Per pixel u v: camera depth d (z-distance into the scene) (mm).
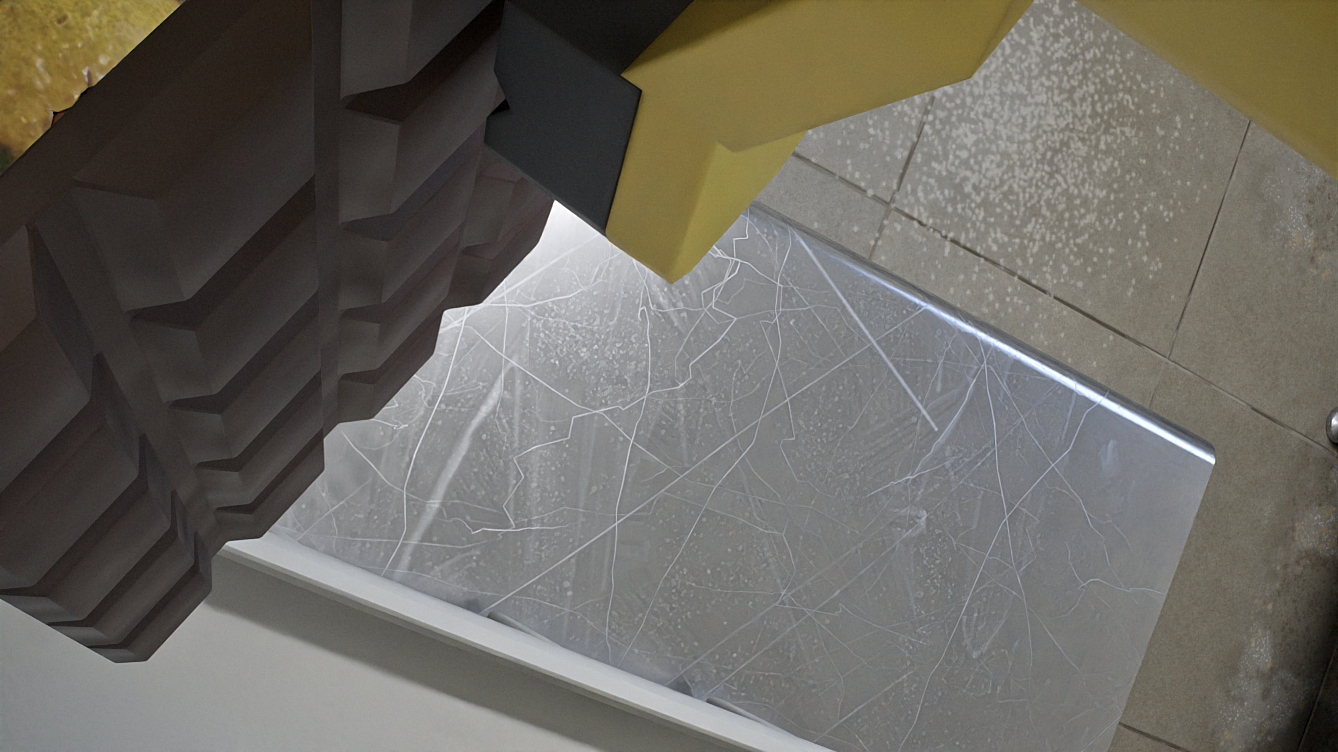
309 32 84
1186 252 1633
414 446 447
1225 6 56
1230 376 1662
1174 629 1651
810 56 83
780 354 486
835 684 499
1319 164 60
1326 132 58
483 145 151
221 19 81
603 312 465
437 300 173
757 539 486
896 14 77
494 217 171
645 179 100
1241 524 1677
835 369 493
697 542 479
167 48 80
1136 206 1607
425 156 122
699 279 475
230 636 420
